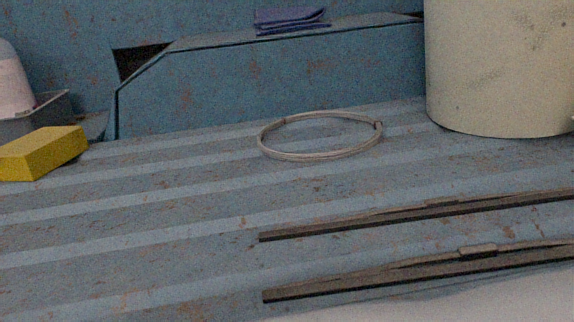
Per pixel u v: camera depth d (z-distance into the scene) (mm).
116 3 864
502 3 488
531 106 532
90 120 888
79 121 891
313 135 658
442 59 582
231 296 351
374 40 763
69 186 601
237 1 896
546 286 169
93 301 350
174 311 342
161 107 759
